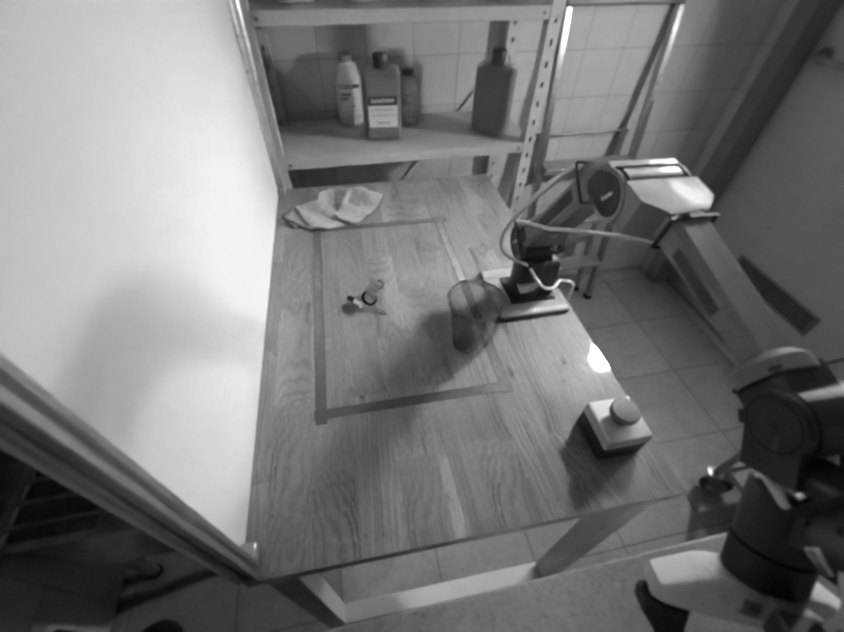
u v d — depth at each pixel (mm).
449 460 583
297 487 553
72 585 999
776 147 1539
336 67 1200
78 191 278
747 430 318
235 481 500
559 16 1008
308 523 522
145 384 329
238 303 606
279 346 723
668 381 1711
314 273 862
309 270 869
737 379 322
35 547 783
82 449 223
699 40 1412
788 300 1568
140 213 356
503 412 639
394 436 607
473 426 621
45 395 203
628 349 1829
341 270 871
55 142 262
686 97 1560
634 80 1470
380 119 1185
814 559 275
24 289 223
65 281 254
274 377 677
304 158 1146
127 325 315
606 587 421
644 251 2160
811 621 283
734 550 330
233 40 795
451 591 998
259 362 679
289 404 642
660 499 564
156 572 1184
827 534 270
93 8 325
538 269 745
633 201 404
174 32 492
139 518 292
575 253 2066
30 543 788
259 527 518
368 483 559
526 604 410
